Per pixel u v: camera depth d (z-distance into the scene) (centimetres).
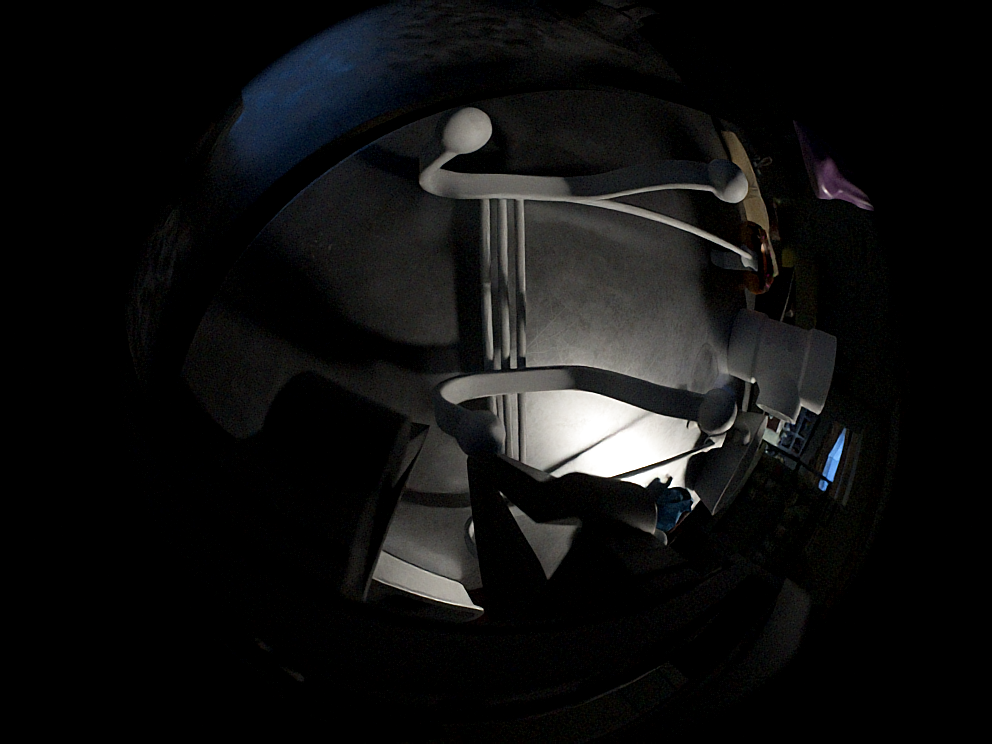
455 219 10.0
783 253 112.3
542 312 13.3
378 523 5.2
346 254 8.7
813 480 243.0
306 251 7.7
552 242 12.1
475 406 13.6
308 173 11.3
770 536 89.4
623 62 11.6
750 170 15.5
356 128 9.9
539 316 13.3
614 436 19.2
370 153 7.1
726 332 23.0
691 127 12.0
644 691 49.0
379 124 11.2
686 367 20.7
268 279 7.2
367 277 9.4
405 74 8.2
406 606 17.6
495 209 10.5
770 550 69.2
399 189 8.5
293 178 10.3
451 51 7.7
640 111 10.2
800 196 55.0
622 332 15.9
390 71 7.3
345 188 7.4
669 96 15.9
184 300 6.7
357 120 9.4
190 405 5.7
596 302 14.4
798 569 39.5
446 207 9.6
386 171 7.8
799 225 76.0
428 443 13.2
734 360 23.8
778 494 106.3
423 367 11.8
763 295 27.8
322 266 8.4
